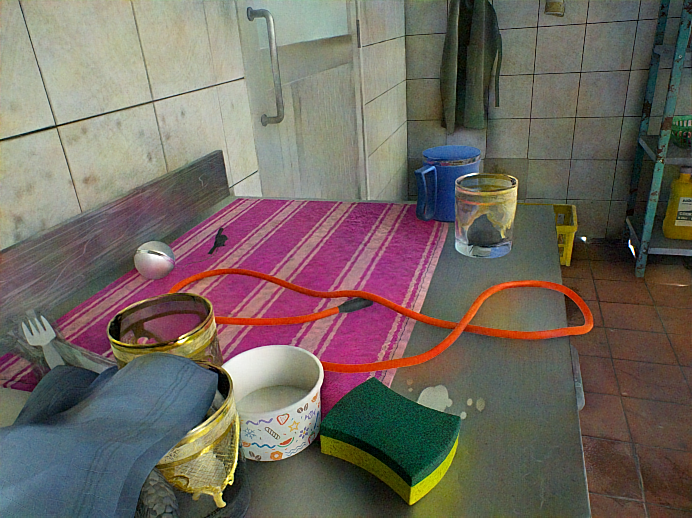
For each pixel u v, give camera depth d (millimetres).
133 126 811
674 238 2289
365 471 390
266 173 1255
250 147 1166
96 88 737
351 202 944
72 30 693
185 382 347
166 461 304
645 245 2236
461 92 2599
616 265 2416
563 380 468
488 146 2673
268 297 639
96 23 730
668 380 1677
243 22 1096
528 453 395
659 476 1348
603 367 1757
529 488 367
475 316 575
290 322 574
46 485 271
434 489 371
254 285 670
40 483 271
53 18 664
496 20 2393
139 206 796
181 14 906
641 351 1824
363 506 362
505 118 2594
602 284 2265
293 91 1398
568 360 494
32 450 278
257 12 1118
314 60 1496
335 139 1744
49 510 266
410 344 534
